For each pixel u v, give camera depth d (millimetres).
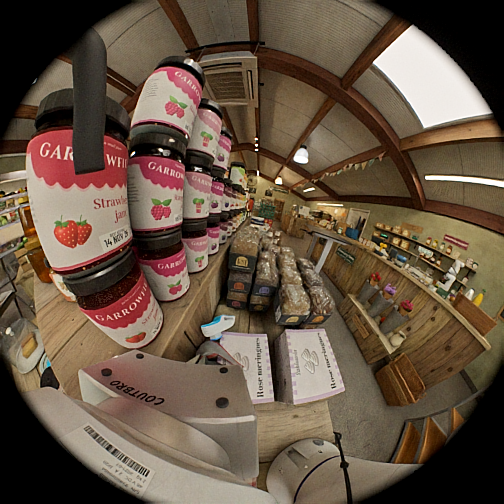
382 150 818
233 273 358
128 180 52
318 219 6219
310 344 221
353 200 3300
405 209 1260
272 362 240
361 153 1345
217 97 787
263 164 5641
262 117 1841
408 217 1197
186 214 143
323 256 1295
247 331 338
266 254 494
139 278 65
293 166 3934
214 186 200
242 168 371
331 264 1967
